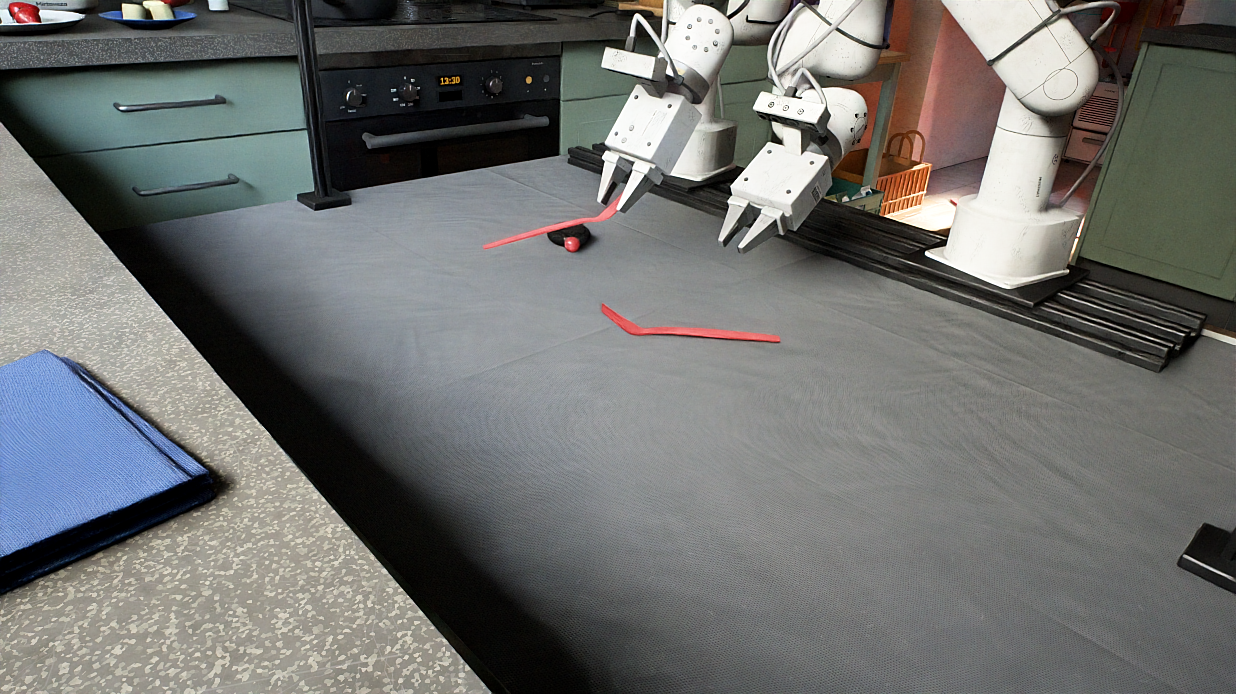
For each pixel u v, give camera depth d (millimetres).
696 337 902
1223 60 2536
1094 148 4740
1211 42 2514
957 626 540
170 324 429
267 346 830
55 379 353
